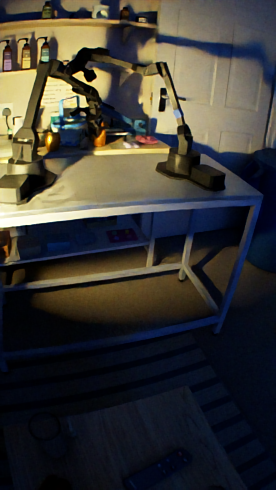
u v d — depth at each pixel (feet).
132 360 4.429
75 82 3.454
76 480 1.725
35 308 5.161
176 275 6.217
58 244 5.529
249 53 5.341
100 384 4.029
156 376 4.207
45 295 5.458
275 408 3.699
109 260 6.485
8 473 2.692
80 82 3.558
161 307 5.434
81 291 5.634
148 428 2.165
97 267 6.261
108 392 3.928
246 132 6.474
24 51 4.094
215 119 6.041
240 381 4.147
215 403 3.827
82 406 3.699
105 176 3.548
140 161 4.096
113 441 2.046
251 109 6.188
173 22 4.558
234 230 7.935
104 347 4.599
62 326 4.888
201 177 3.458
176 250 6.963
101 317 5.136
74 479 1.730
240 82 5.701
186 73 5.263
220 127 6.190
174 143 6.068
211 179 3.355
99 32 4.705
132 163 4.002
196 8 4.474
